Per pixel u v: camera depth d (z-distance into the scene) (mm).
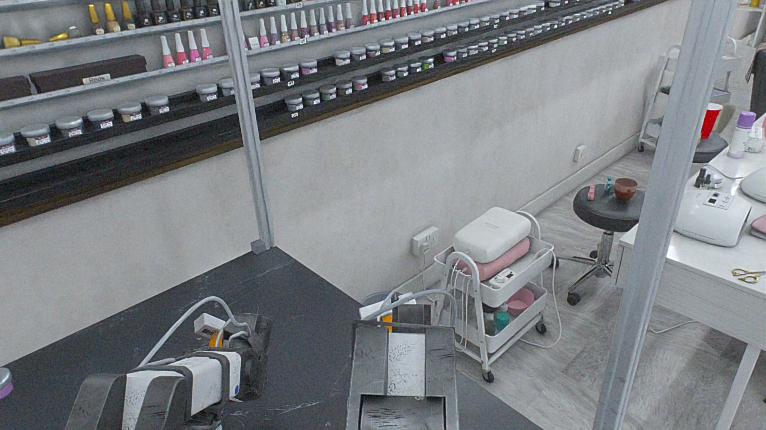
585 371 2216
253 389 778
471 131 2549
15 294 1376
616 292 2647
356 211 2167
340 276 2231
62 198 1355
